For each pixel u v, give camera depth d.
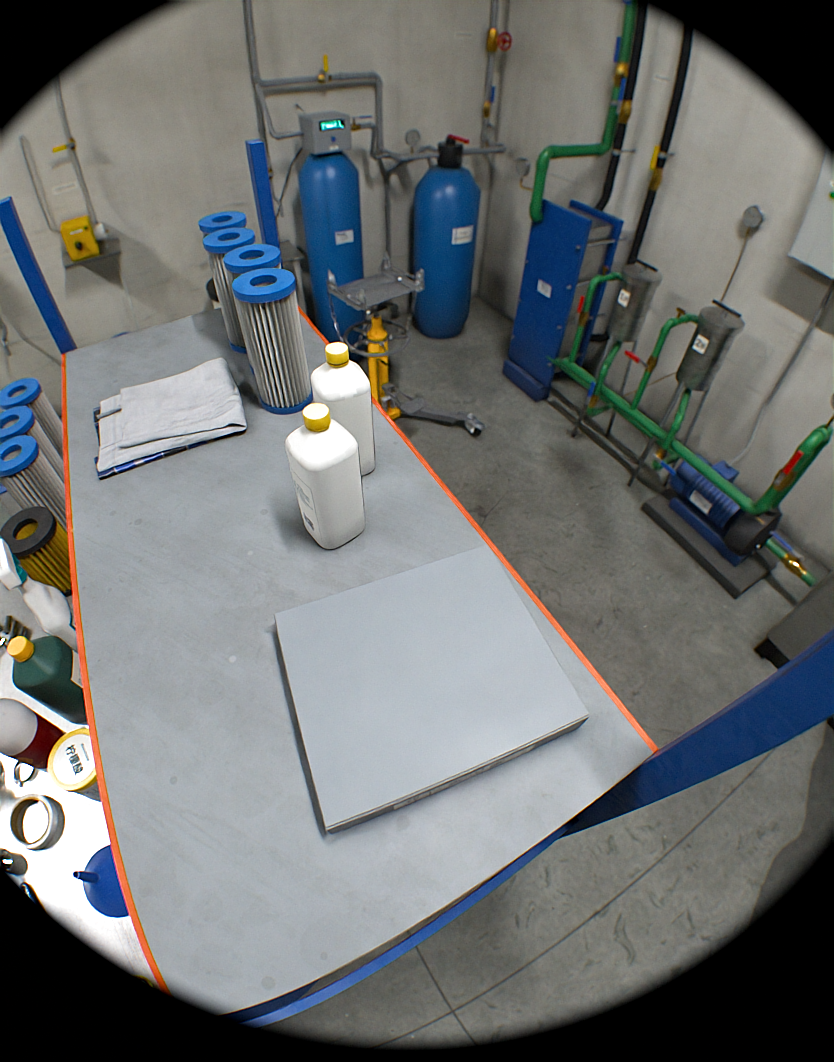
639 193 2.212
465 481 2.379
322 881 0.453
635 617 1.884
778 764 1.481
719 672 1.720
